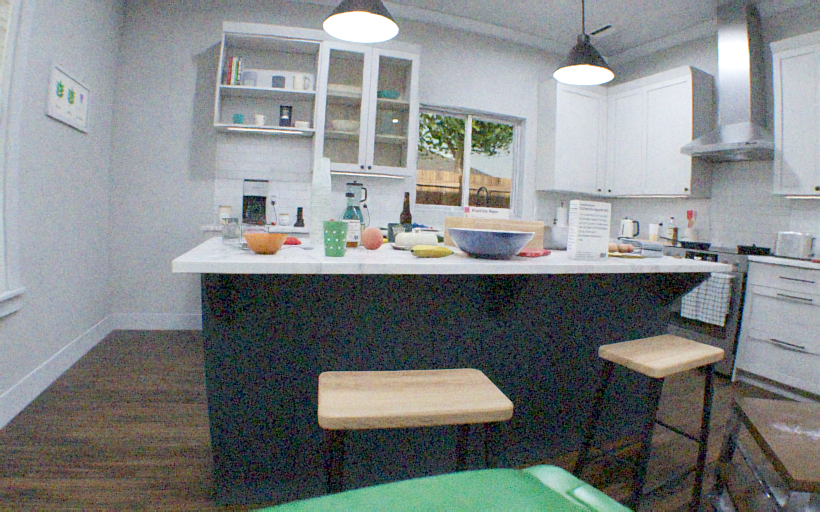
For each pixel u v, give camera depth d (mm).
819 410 1207
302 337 1393
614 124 4216
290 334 1378
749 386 2574
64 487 1256
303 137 3630
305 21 3515
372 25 1610
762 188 3004
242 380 1338
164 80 3180
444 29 3953
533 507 329
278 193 3612
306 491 1449
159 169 3256
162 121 3218
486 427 937
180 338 3204
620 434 1962
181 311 3435
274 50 3437
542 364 1734
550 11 3628
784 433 1078
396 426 857
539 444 1783
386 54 3468
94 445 1567
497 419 902
